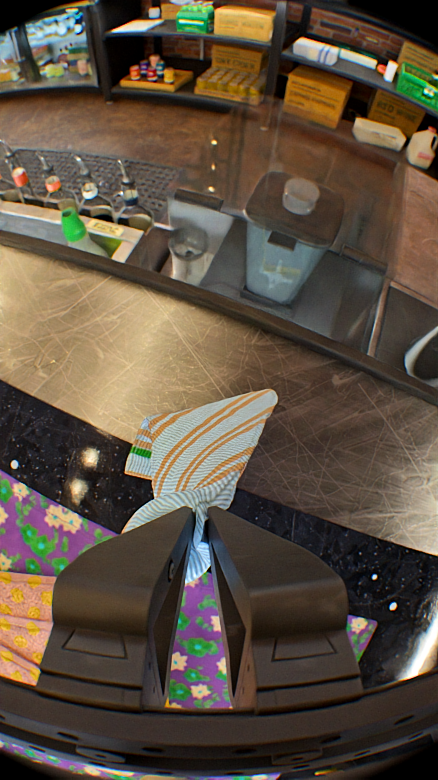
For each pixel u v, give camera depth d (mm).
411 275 533
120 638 60
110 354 312
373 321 512
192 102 1891
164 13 1376
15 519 257
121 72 1919
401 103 1559
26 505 261
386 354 484
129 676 51
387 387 312
